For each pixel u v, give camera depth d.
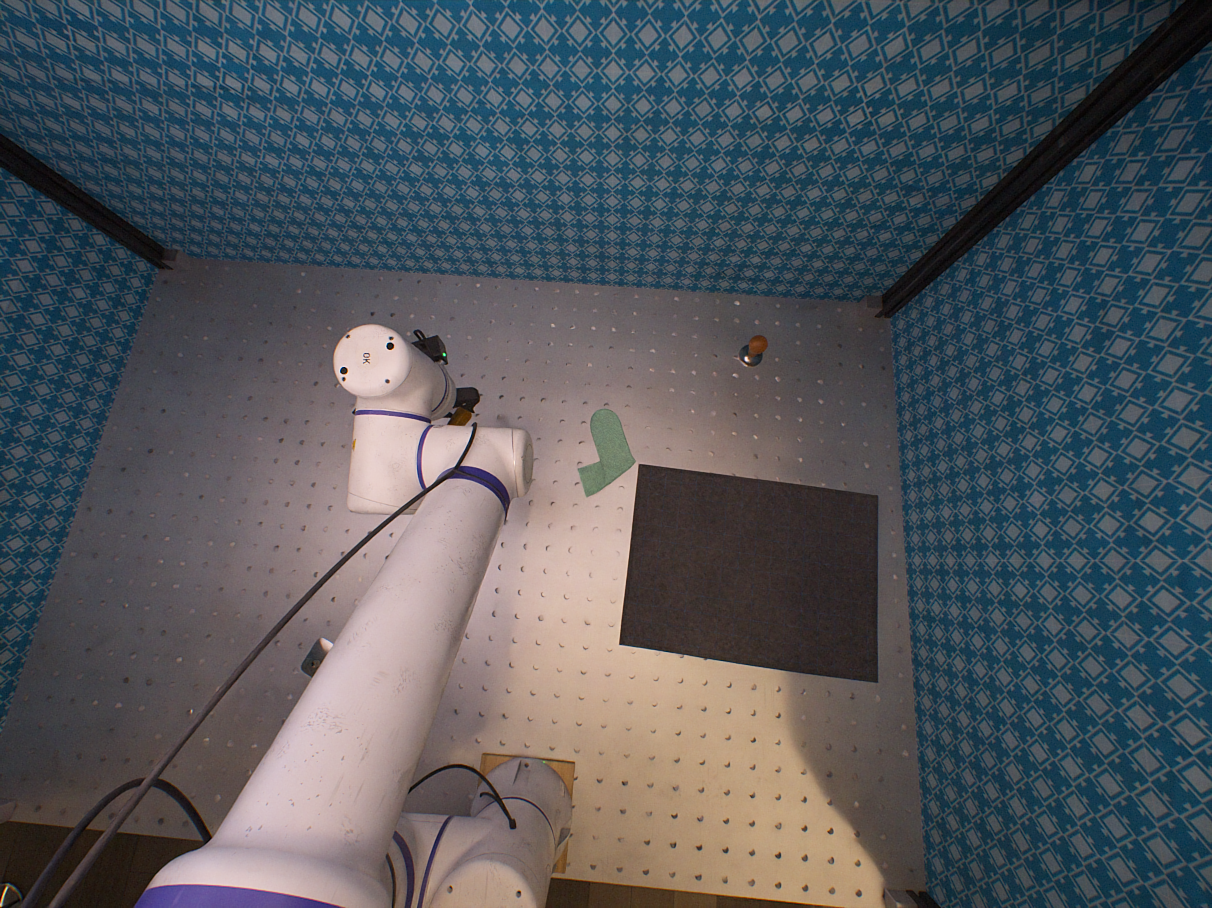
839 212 0.836
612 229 0.927
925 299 0.967
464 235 0.982
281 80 0.678
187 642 0.945
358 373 0.558
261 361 1.095
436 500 0.478
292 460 1.029
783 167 0.753
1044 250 0.695
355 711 0.293
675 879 0.843
